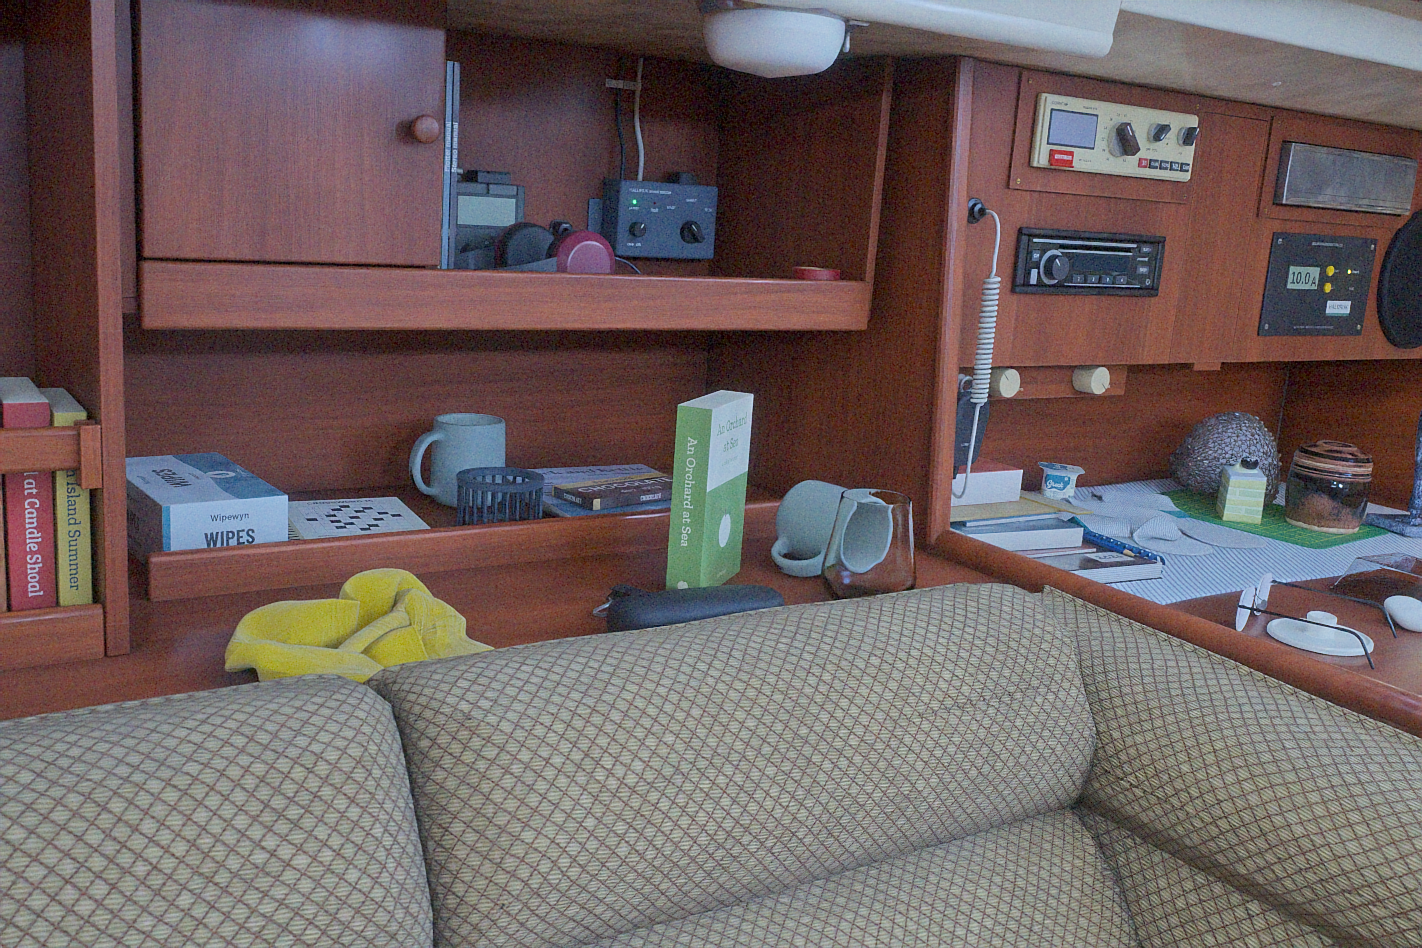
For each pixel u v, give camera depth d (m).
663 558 1.335
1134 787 1.049
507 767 0.807
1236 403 2.219
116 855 0.681
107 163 0.901
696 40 1.394
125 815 0.691
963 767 0.993
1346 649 1.307
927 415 1.421
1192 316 1.668
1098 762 1.078
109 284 0.918
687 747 0.873
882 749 0.954
